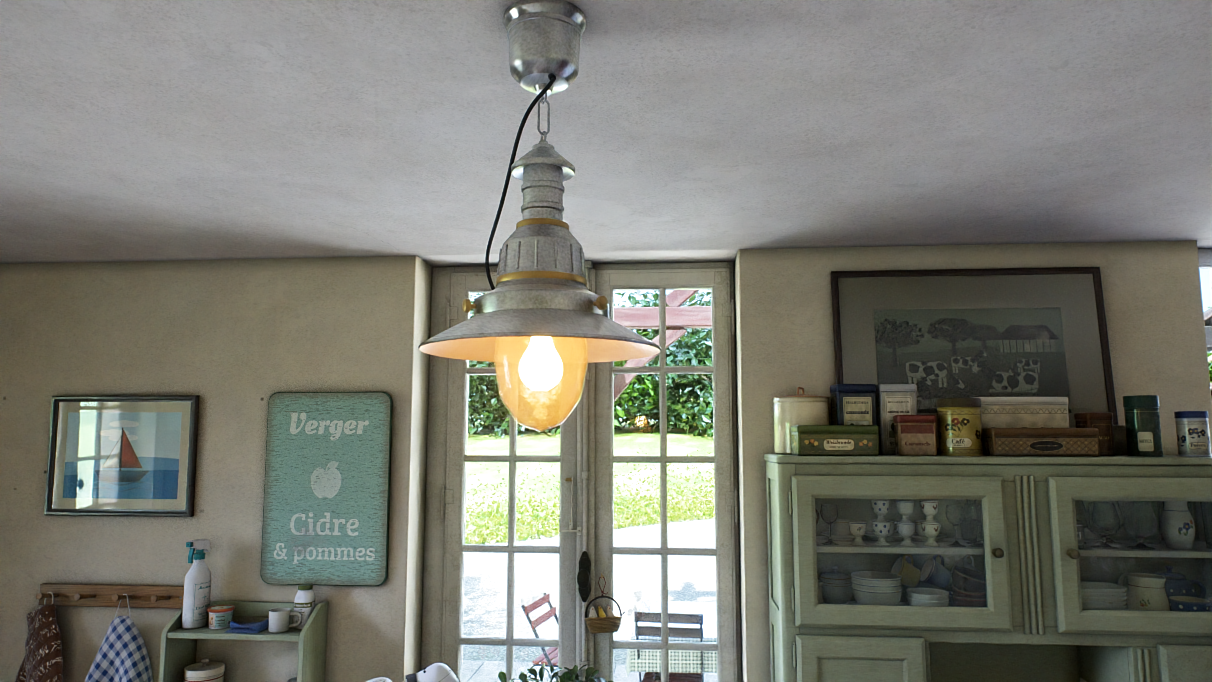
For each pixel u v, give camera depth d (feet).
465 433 8.960
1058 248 8.101
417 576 8.652
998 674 7.593
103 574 8.597
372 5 3.678
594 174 6.026
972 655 7.634
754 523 8.041
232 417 8.683
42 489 8.781
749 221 7.322
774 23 3.831
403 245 8.257
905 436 7.218
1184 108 4.806
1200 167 5.848
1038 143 5.379
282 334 8.748
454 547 8.781
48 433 8.856
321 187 6.351
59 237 7.952
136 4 3.673
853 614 6.827
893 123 5.042
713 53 4.131
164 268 8.973
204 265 8.933
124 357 8.885
